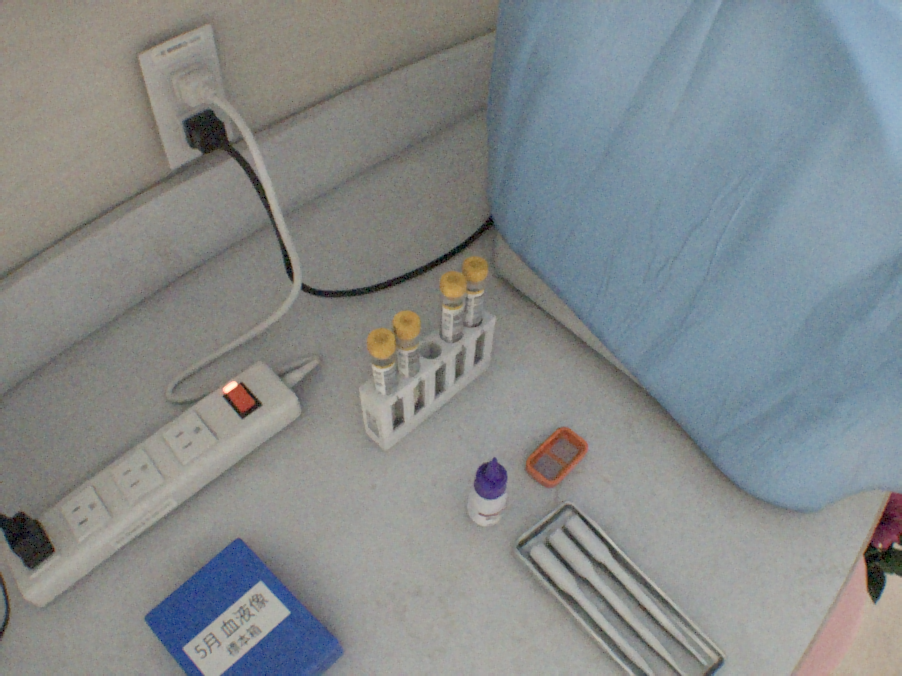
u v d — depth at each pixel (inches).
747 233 14.64
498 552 17.29
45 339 20.49
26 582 14.66
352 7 23.44
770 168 13.66
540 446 18.97
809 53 12.08
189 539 17.22
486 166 28.77
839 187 12.53
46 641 14.68
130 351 21.59
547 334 22.40
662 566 16.94
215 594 14.95
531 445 19.53
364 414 18.64
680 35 13.99
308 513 17.94
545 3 15.05
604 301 19.58
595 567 16.86
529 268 21.84
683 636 15.26
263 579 15.30
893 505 32.80
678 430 19.88
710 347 17.13
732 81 13.74
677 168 15.51
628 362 19.96
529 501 18.31
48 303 19.82
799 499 16.65
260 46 21.59
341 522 17.79
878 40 10.22
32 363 20.53
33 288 19.01
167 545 17.05
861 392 13.19
